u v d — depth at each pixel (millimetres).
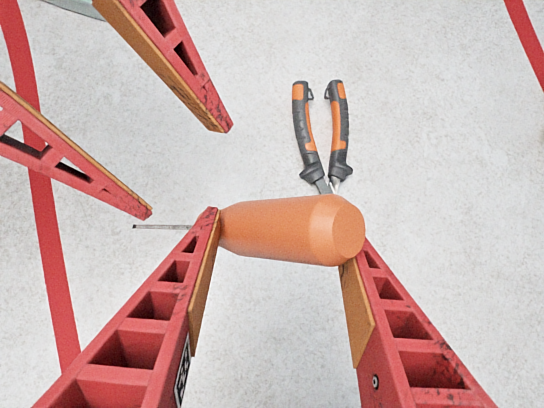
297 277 394
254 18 462
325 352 379
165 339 79
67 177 94
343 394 372
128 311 85
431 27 482
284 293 389
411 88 458
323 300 391
